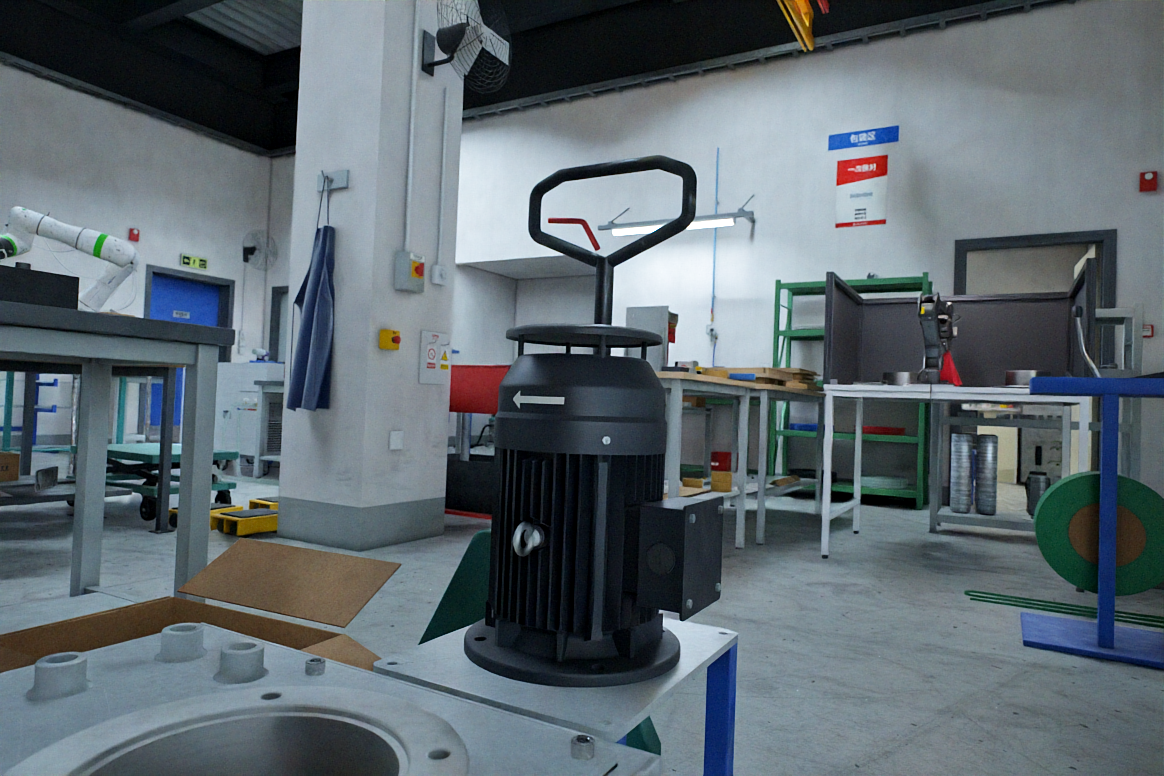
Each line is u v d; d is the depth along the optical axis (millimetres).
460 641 864
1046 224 5744
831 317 3630
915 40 6270
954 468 4645
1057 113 5740
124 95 8613
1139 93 5488
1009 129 5896
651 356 4767
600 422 770
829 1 6639
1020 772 1484
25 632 1138
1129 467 4265
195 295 9631
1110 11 5598
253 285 10142
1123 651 2242
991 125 5960
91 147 8315
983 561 3696
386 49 3420
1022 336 4064
